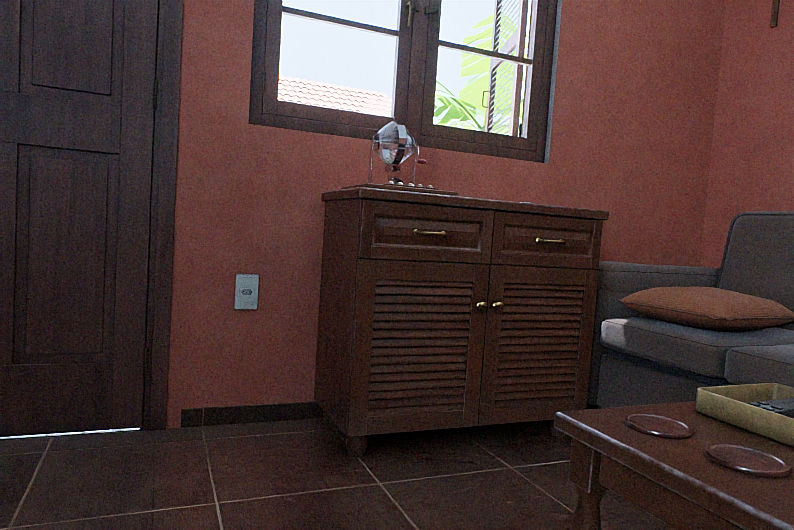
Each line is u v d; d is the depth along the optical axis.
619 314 2.146
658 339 1.838
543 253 1.844
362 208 1.587
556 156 2.320
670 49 2.505
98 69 1.669
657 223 2.565
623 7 2.385
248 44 1.820
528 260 1.818
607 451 0.776
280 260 1.920
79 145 1.664
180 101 1.758
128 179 1.721
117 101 1.701
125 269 1.739
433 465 1.676
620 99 2.421
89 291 1.711
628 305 2.023
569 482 1.620
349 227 1.681
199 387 1.854
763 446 0.782
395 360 1.673
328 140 1.948
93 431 1.762
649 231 2.550
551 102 2.306
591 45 2.339
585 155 2.376
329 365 1.821
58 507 1.299
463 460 1.728
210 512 1.322
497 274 1.778
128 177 1.720
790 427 0.785
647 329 1.900
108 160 1.705
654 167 2.529
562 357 1.909
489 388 1.803
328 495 1.445
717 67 2.624
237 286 1.863
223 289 1.857
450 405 1.764
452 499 1.468
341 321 1.720
